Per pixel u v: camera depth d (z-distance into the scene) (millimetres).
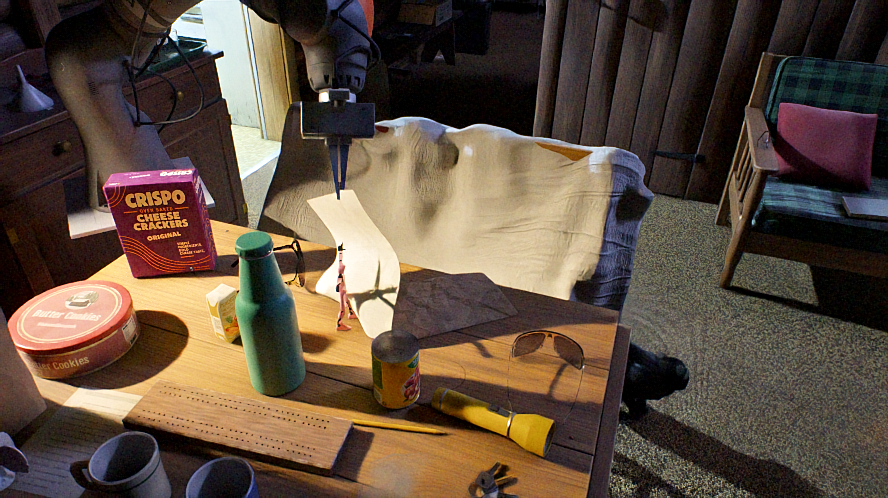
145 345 1066
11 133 1591
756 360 2144
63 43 1281
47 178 1757
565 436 913
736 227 2362
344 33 996
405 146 1594
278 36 3336
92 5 2260
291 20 977
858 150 2370
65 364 977
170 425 892
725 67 2781
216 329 1058
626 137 3109
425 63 5217
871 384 2054
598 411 956
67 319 1014
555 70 3057
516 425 876
